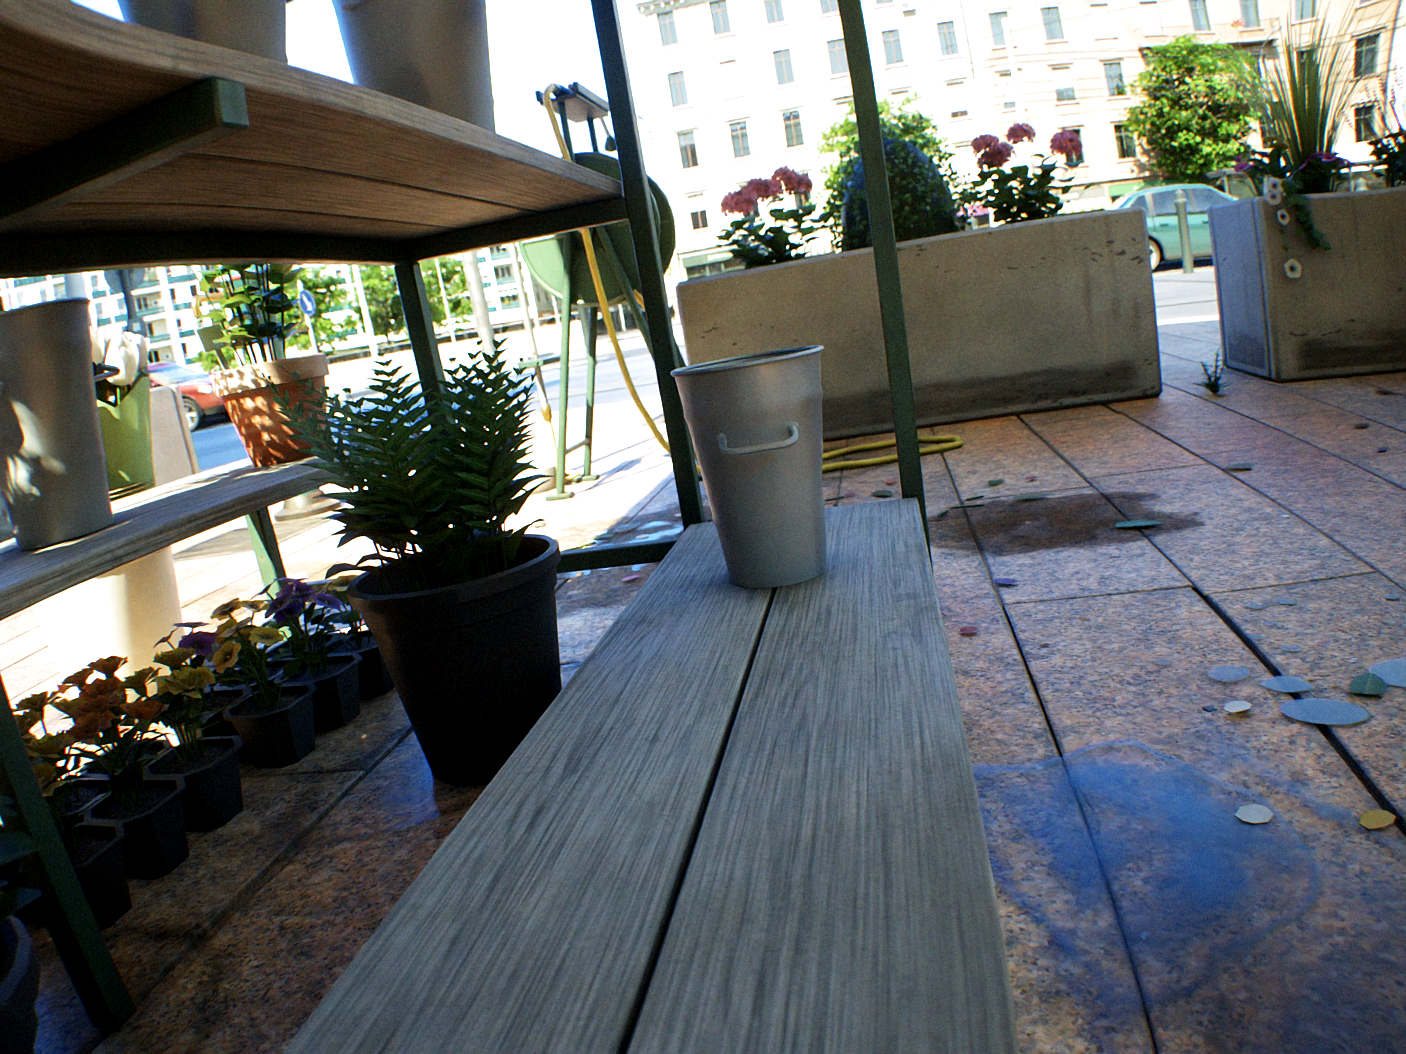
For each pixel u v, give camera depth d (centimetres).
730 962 36.6
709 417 79.6
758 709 59.0
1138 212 223.3
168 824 78.5
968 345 239.1
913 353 242.1
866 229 245.0
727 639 72.4
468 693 83.0
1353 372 221.9
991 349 238.4
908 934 36.3
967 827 42.7
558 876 44.5
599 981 36.7
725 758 53.3
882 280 103.8
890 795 46.6
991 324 236.8
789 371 77.9
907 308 239.4
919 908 37.8
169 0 53.2
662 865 44.0
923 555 85.6
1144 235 224.4
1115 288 229.1
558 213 108.2
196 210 67.5
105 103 37.1
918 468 108.5
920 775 47.9
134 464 117.5
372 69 86.6
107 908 69.8
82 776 78.6
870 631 69.0
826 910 38.7
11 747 52.6
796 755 52.2
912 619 70.0
